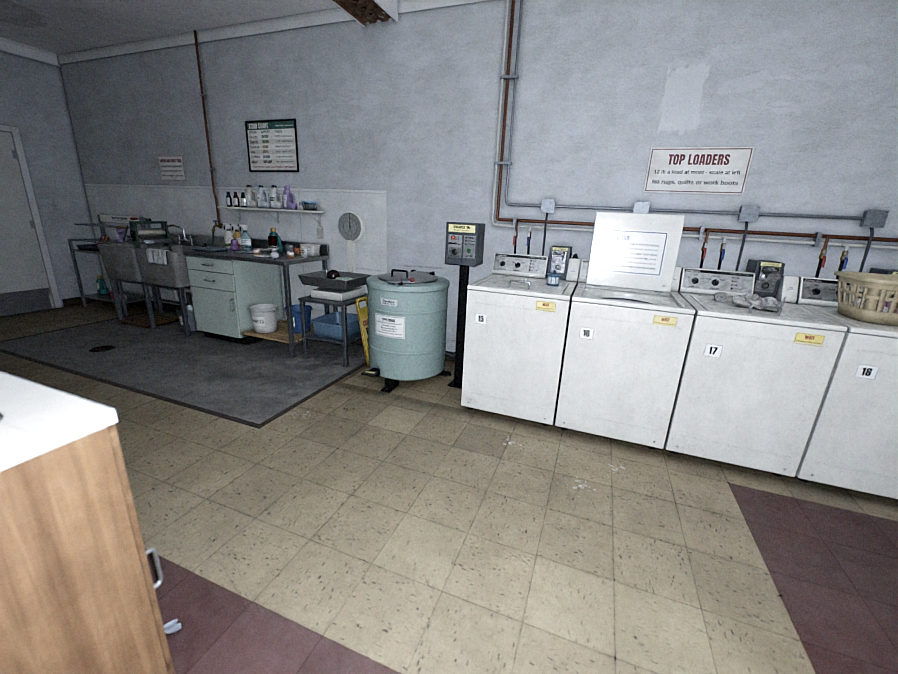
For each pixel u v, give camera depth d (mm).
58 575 753
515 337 2540
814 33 2305
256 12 3399
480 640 1299
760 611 1437
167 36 3944
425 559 1596
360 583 1480
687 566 1616
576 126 2875
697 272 2636
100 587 828
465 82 3069
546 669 1223
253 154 3951
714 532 1803
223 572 1497
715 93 2542
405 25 3118
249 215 4176
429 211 3447
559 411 2563
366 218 3686
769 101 2457
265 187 4008
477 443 2427
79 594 792
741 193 2624
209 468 2083
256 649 1241
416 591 1459
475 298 2570
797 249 2598
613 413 2439
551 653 1269
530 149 3027
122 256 4125
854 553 1714
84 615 806
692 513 1917
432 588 1474
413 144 3344
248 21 3573
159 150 4399
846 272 2228
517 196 3151
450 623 1350
